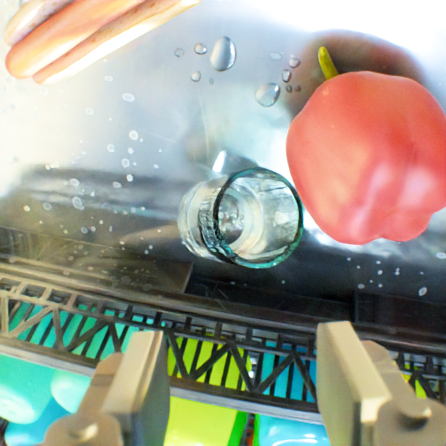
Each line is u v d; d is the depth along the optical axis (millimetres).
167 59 274
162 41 268
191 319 331
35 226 378
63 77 259
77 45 254
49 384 387
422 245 317
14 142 331
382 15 235
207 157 309
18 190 358
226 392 289
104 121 307
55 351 304
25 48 244
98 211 355
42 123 317
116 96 294
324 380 109
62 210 361
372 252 329
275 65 264
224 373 310
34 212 368
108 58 280
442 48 238
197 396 292
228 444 430
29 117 316
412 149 208
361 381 86
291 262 348
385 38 242
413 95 219
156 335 112
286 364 307
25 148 332
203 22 257
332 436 99
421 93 222
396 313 336
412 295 345
